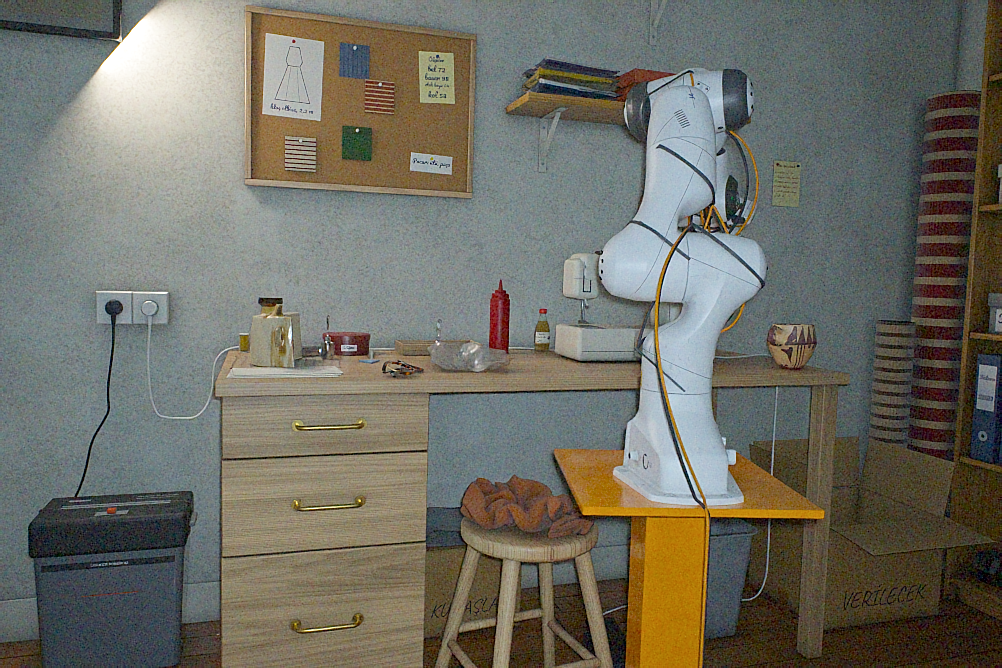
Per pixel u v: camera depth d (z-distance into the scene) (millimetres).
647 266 1125
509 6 2170
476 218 2191
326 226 2065
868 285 2635
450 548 1996
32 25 1802
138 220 1924
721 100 1244
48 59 1836
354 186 2062
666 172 1159
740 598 2042
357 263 2098
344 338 1935
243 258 2007
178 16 1914
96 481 1943
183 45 1923
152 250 1939
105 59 1873
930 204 2538
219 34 1946
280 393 1473
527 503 1582
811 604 1931
